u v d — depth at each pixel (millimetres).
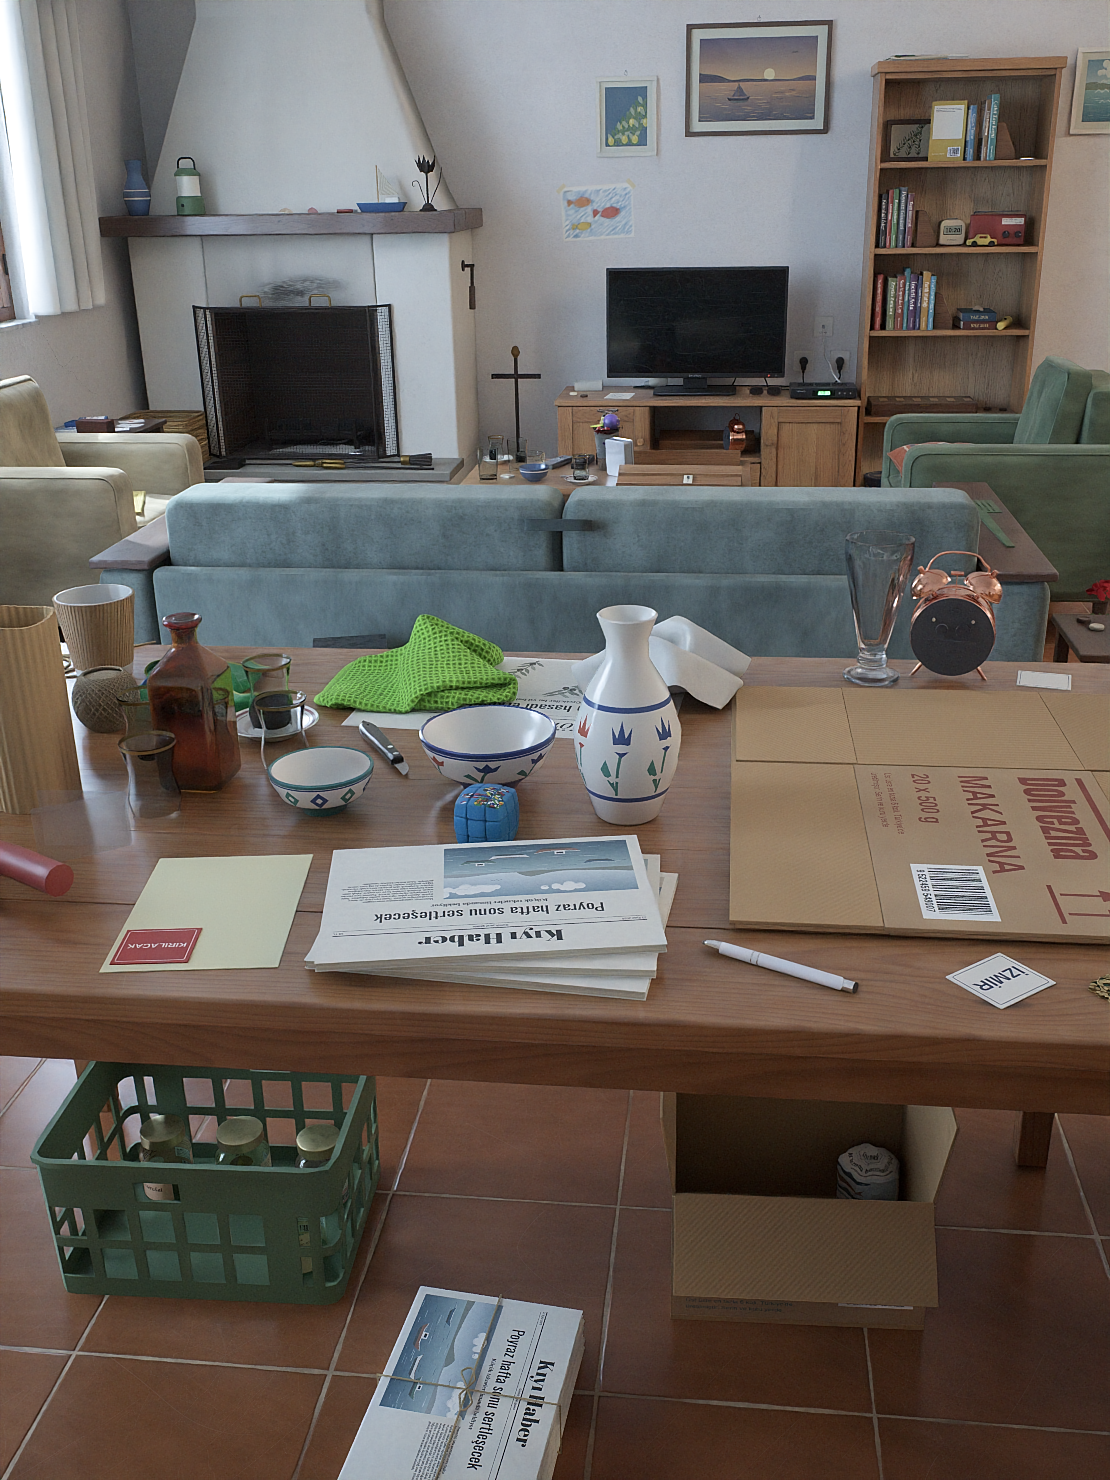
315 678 1856
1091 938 1181
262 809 1472
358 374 6026
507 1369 1628
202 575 2963
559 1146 2113
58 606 1804
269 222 5319
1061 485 4089
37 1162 1768
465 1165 2076
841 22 5410
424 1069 1211
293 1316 1806
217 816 1458
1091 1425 1630
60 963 1188
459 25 5564
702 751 1600
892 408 5672
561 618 2906
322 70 5347
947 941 1198
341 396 6070
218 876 1329
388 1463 1511
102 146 5477
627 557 2909
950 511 2808
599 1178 2045
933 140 5376
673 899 1275
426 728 1516
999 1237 1918
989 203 5570
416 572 2920
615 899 1227
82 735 1678
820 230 5698
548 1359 1640
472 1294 1738
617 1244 1918
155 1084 2056
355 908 1220
